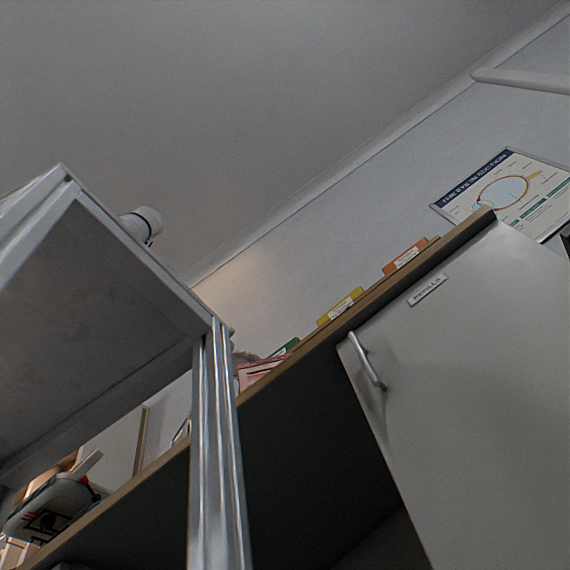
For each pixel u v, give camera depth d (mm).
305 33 2614
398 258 1480
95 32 2216
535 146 2114
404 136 2984
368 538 1068
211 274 2803
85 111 2312
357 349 725
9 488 669
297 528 965
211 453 503
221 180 2710
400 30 2837
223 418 553
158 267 671
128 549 805
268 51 2567
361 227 2333
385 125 3022
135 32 2282
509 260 777
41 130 2264
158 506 799
